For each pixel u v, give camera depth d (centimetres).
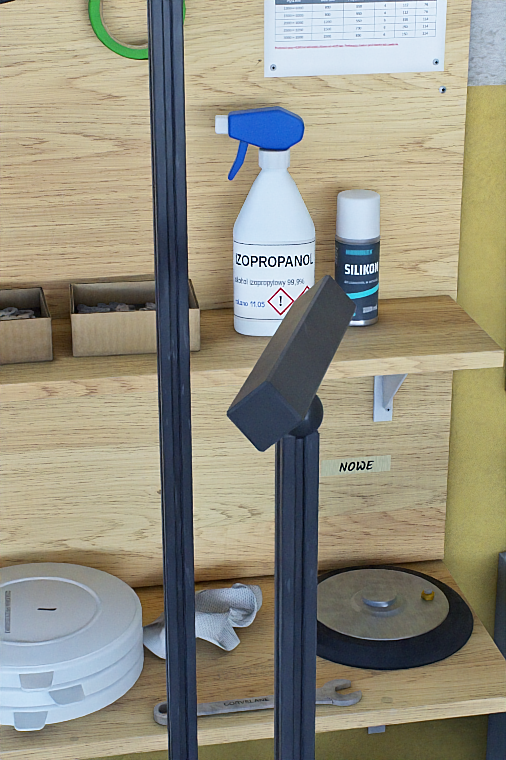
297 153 170.1
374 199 164.4
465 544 195.2
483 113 174.1
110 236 169.6
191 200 169.8
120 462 180.1
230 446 182.0
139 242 170.5
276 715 84.4
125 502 182.2
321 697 163.3
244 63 165.2
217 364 157.8
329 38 165.9
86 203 167.7
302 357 72.7
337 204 166.1
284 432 68.5
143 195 168.6
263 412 68.4
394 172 173.1
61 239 168.7
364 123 170.2
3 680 157.8
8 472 177.9
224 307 175.3
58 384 153.6
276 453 78.5
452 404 187.3
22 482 178.7
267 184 160.4
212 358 159.5
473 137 175.0
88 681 160.3
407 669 169.8
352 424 184.0
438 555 193.2
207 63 164.4
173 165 94.5
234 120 158.3
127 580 186.1
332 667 170.2
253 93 166.6
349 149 171.0
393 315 172.7
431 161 173.4
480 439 189.9
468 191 177.3
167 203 95.0
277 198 160.6
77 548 183.2
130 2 160.5
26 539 181.5
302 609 81.1
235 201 170.8
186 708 109.4
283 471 77.4
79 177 166.5
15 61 160.6
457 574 196.7
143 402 177.8
